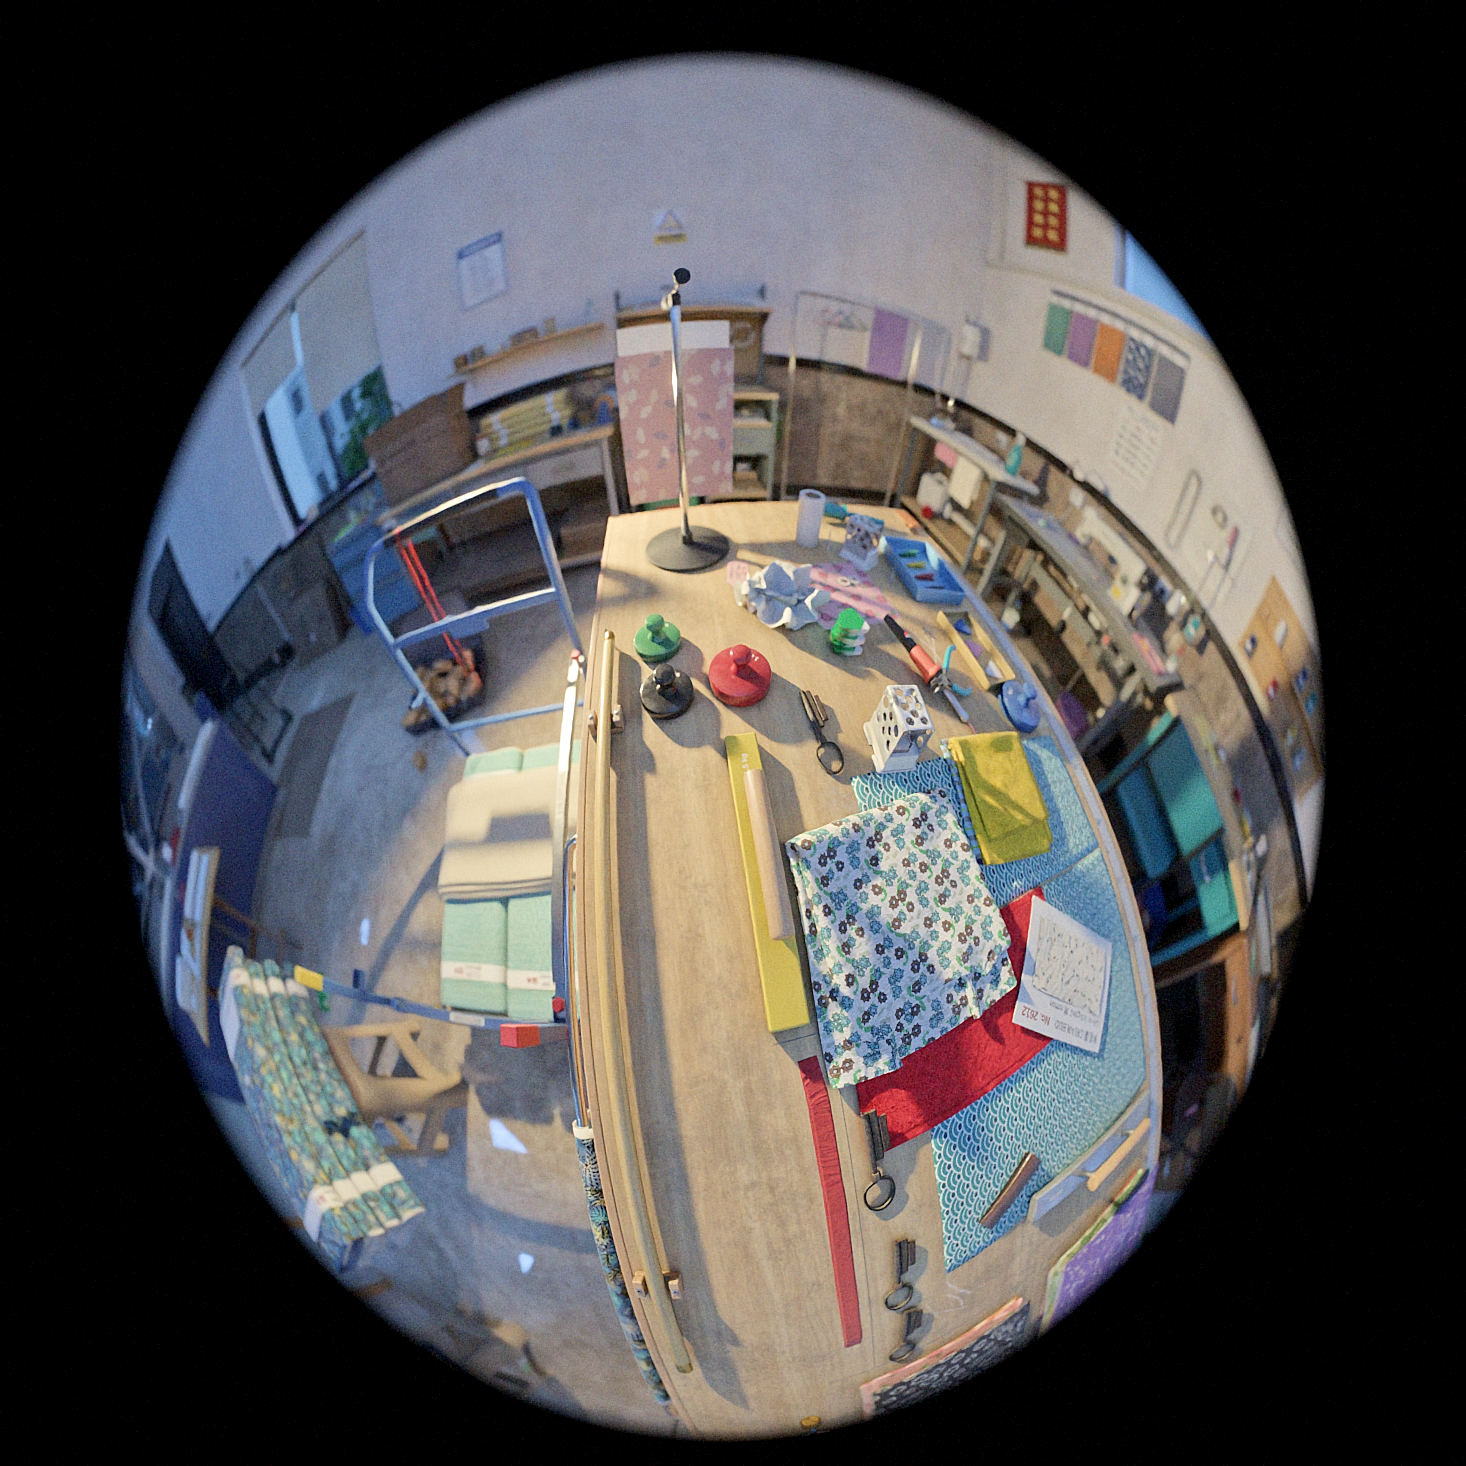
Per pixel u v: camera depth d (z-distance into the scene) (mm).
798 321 1457
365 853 1121
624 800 421
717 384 536
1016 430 1426
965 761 423
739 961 331
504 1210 506
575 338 1358
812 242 1008
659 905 359
